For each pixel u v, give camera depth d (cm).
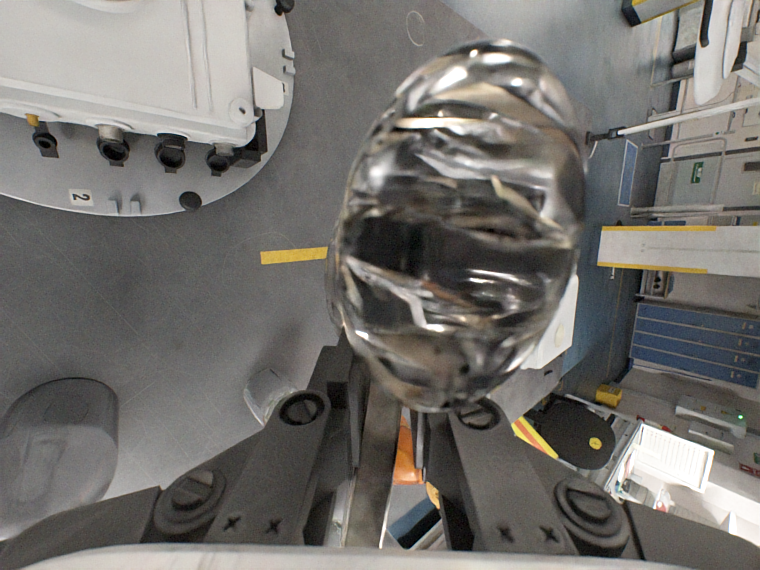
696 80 54.1
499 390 102.7
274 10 39.1
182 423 41.8
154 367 38.8
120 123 25.8
